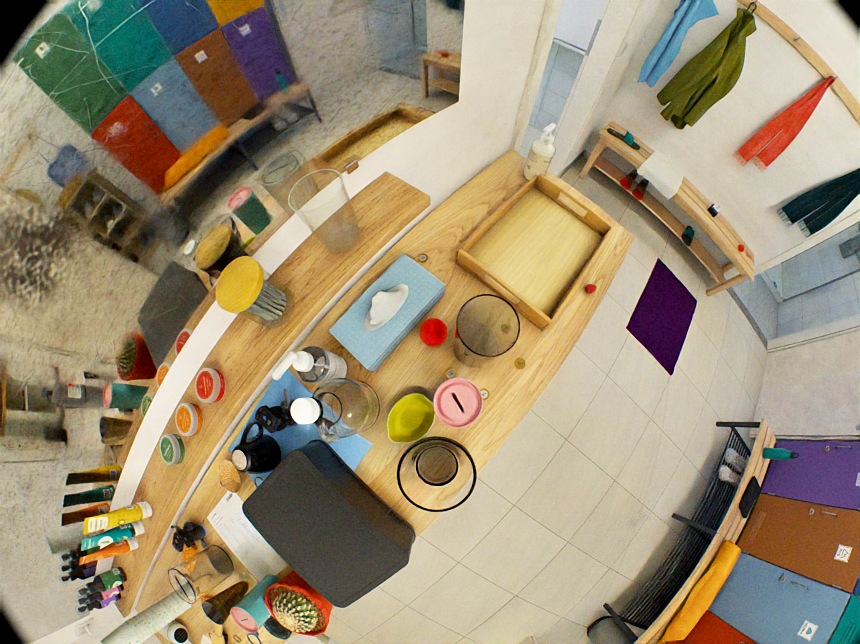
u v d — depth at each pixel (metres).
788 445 0.676
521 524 1.138
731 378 1.307
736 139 0.697
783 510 0.494
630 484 1.171
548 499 1.168
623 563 1.042
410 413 0.498
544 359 0.531
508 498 1.174
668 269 1.480
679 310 1.407
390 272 0.516
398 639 0.935
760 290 1.510
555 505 1.159
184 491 0.277
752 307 1.458
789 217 0.649
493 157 0.672
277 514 0.352
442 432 0.497
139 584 0.197
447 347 0.536
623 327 1.386
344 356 0.529
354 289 0.563
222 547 0.407
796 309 1.203
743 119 0.572
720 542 0.678
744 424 0.978
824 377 0.646
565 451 1.227
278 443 0.482
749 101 0.464
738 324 1.412
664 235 1.570
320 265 0.358
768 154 0.555
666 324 1.381
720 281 1.318
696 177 1.121
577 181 1.648
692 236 1.330
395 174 0.430
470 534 1.128
